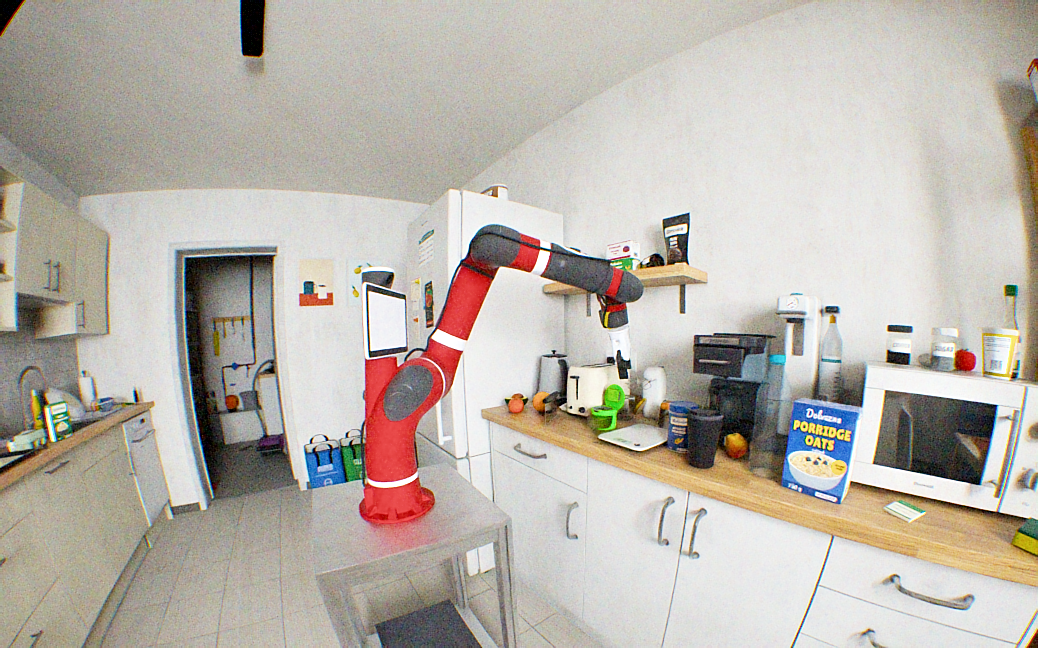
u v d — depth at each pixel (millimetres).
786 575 601
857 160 703
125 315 1391
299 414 2400
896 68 506
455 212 1306
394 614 1309
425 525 757
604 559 1041
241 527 1776
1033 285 380
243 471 2674
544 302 1676
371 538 684
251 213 1920
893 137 596
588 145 1520
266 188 1938
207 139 1149
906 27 420
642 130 1275
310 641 1061
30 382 687
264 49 749
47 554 431
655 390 1239
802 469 601
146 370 1550
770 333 1037
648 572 905
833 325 796
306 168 1822
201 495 1872
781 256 965
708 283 1189
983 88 328
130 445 1246
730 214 1073
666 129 1189
